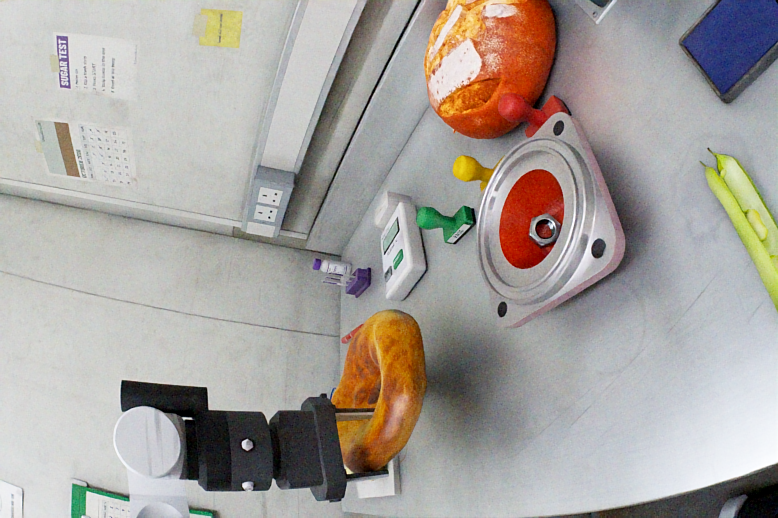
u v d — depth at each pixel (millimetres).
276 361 970
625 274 283
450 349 516
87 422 696
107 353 799
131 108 695
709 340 200
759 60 156
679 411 209
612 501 235
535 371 361
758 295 169
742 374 169
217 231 1078
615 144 307
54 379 703
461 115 435
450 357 512
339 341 1064
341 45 605
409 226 657
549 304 303
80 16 491
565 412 312
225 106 729
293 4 564
